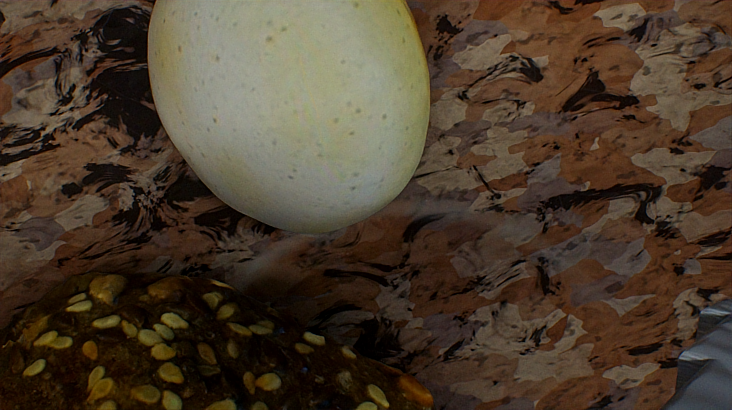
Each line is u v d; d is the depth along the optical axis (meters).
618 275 0.203
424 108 0.171
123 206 0.202
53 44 0.199
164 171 0.201
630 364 0.205
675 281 0.203
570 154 0.200
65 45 0.199
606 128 0.199
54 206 0.202
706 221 0.201
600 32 0.197
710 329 0.099
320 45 0.160
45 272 0.204
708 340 0.096
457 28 0.197
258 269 0.203
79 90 0.200
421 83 0.169
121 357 0.179
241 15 0.161
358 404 0.185
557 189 0.201
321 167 0.165
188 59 0.167
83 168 0.202
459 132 0.200
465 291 0.203
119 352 0.180
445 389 0.206
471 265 0.203
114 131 0.201
